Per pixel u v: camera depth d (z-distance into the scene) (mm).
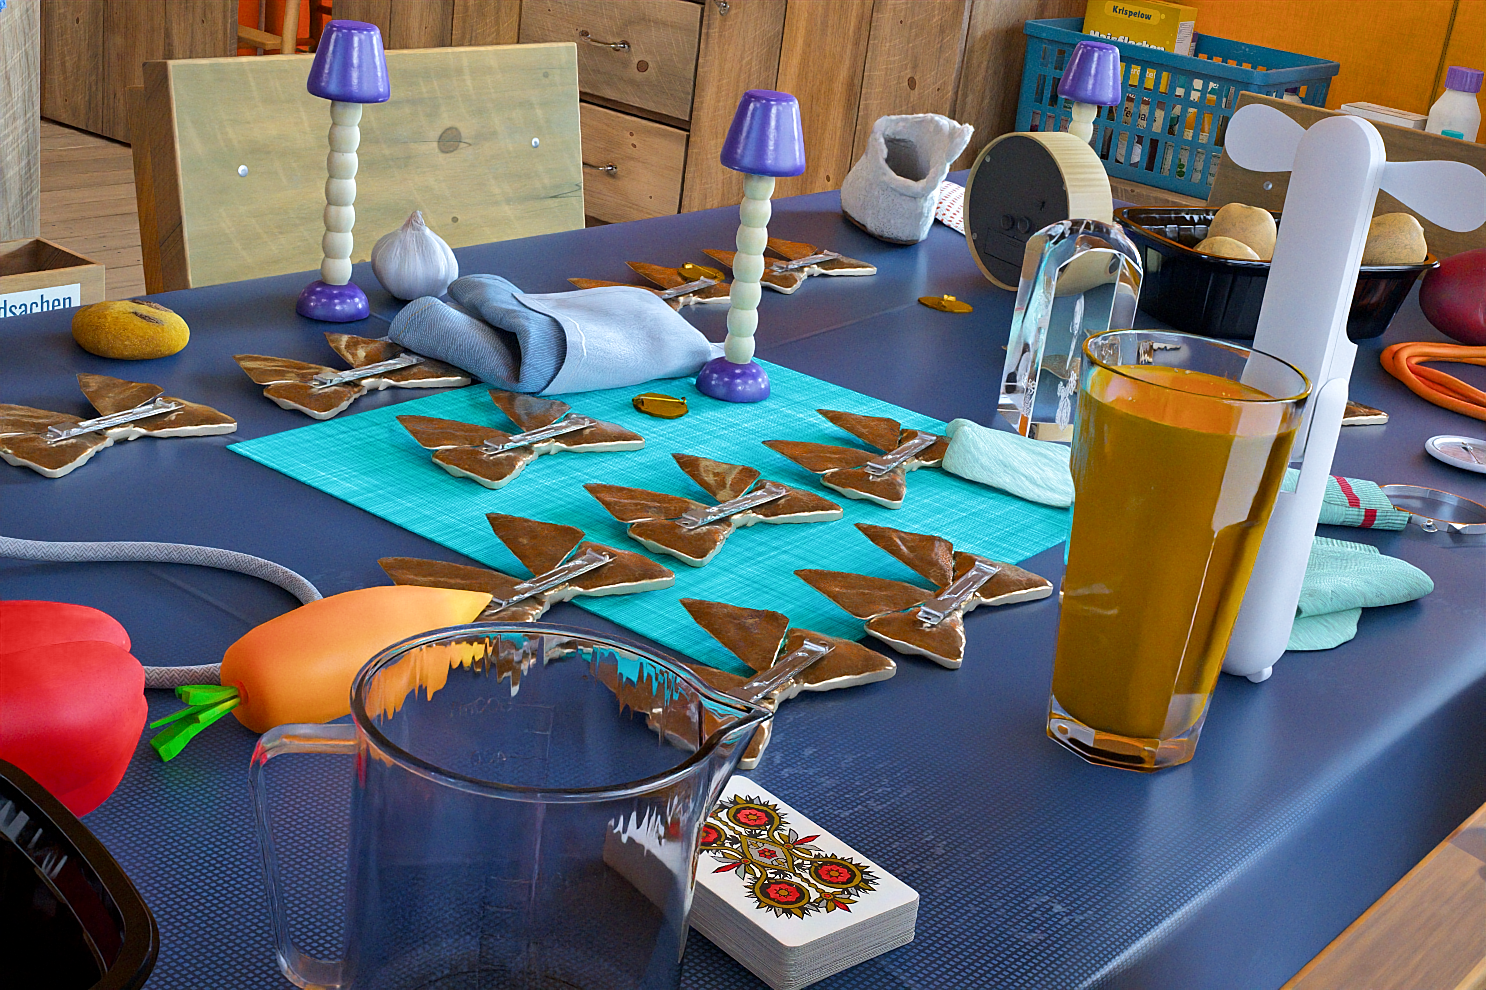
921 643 831
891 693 801
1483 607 961
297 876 628
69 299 2160
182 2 4610
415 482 946
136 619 780
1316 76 3565
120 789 663
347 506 912
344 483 934
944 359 1250
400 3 4513
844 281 1398
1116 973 639
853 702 789
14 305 2110
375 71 1121
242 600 807
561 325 1090
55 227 4110
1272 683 852
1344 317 792
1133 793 744
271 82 1375
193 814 654
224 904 609
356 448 978
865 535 924
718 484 971
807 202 1604
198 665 751
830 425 1099
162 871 622
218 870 626
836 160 3854
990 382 1216
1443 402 1282
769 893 620
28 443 914
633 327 1122
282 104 1384
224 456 950
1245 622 833
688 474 979
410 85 1468
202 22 4589
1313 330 789
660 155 4127
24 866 533
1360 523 1047
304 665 695
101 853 516
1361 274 1374
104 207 4301
